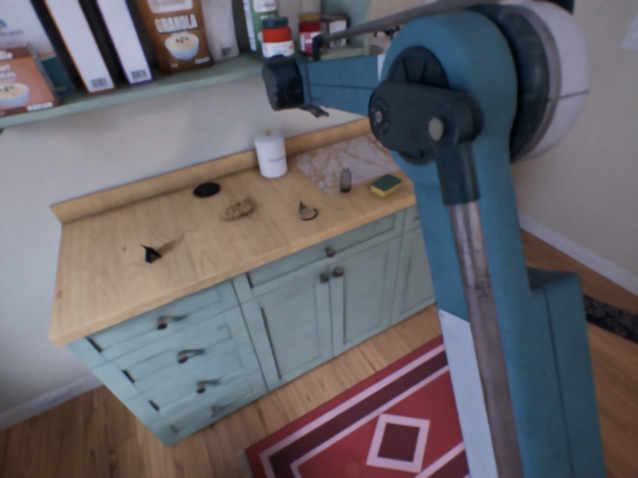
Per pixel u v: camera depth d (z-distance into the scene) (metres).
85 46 0.771
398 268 1.410
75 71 0.950
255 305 1.108
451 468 1.291
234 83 1.183
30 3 0.733
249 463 1.347
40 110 0.756
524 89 0.210
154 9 0.850
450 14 0.217
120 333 0.917
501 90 0.204
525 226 2.323
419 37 0.227
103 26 0.857
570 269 2.031
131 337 0.943
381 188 1.122
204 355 1.124
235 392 1.351
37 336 1.356
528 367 0.247
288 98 0.695
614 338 1.668
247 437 1.425
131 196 1.195
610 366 1.562
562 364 0.255
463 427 0.324
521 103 0.214
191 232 1.053
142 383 1.056
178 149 1.216
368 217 1.081
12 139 0.976
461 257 0.179
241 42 1.110
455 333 0.293
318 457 1.347
